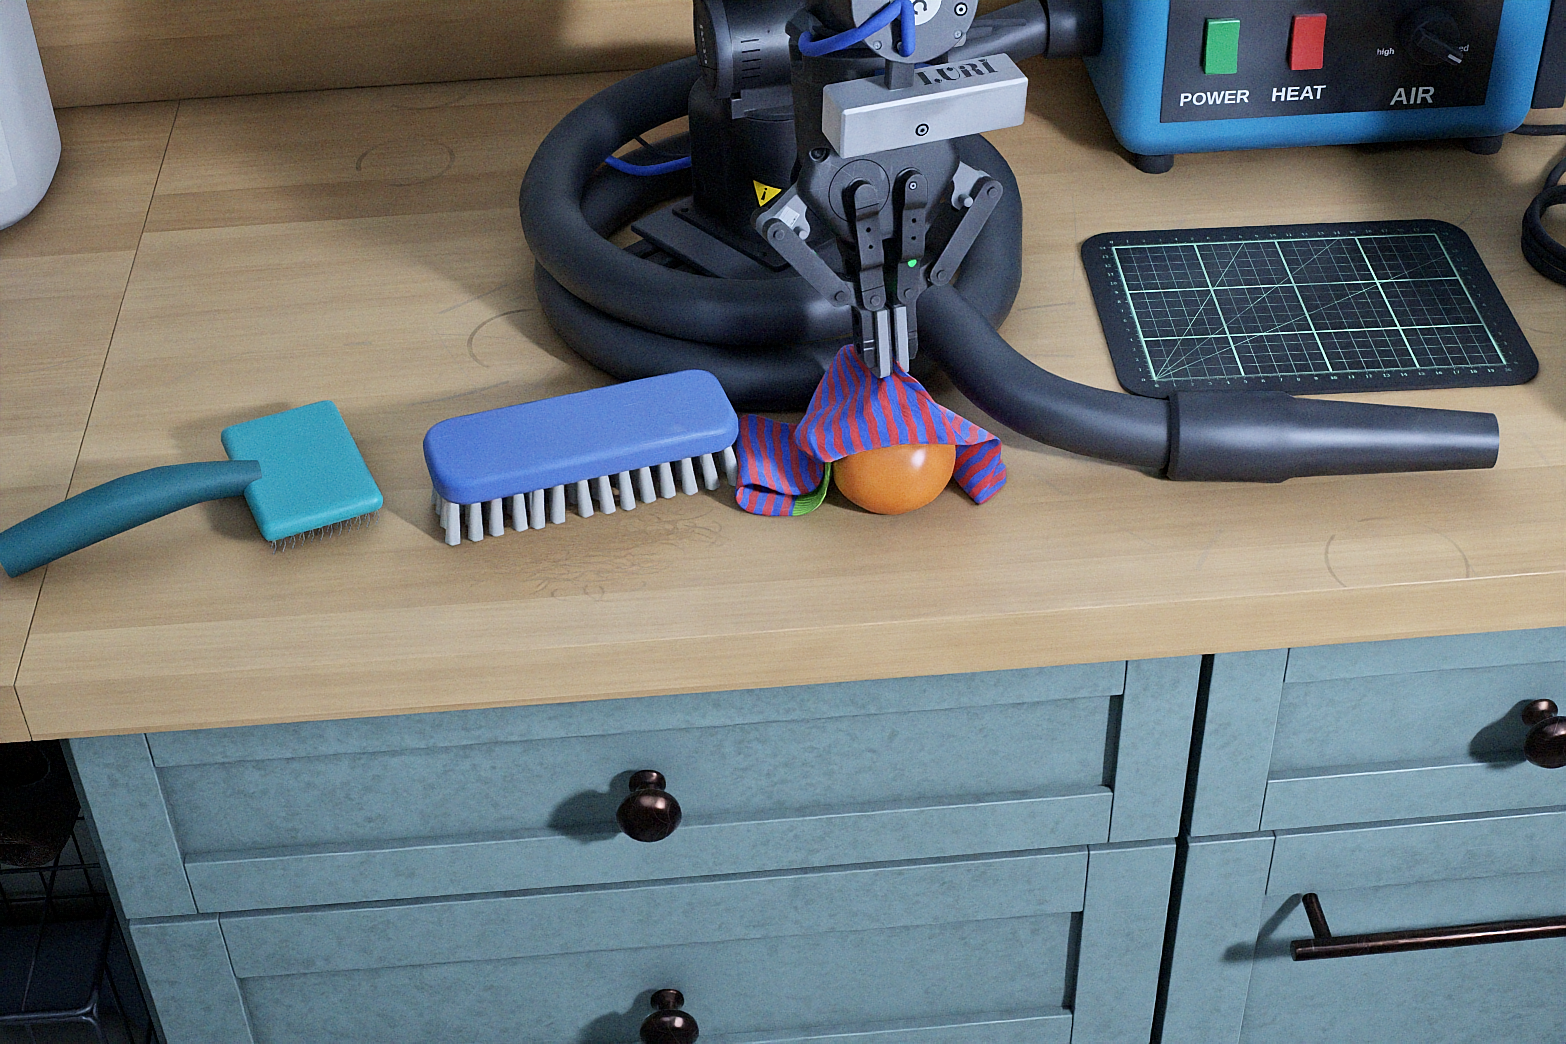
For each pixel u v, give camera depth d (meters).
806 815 1.173
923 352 1.195
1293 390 1.200
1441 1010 1.341
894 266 1.069
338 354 1.254
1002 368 1.131
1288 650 1.125
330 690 1.058
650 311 1.178
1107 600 1.070
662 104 1.345
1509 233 1.329
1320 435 1.112
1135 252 1.315
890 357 1.087
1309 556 1.092
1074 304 1.277
